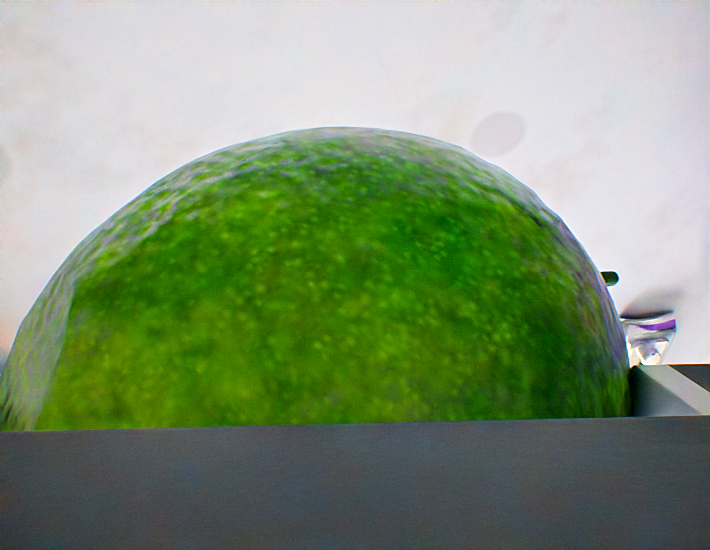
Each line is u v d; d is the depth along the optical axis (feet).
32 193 0.829
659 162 0.973
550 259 0.332
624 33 0.868
